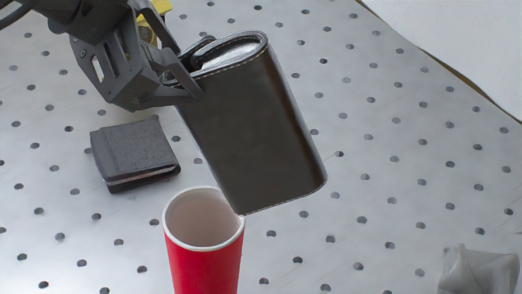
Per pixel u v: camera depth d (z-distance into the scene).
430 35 1.449
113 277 1.185
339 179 1.298
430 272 1.198
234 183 0.951
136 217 1.249
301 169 0.950
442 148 1.338
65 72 1.438
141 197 1.271
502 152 1.335
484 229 1.244
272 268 1.198
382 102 1.397
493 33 1.349
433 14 1.423
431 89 1.417
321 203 1.269
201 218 1.099
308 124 1.365
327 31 1.516
